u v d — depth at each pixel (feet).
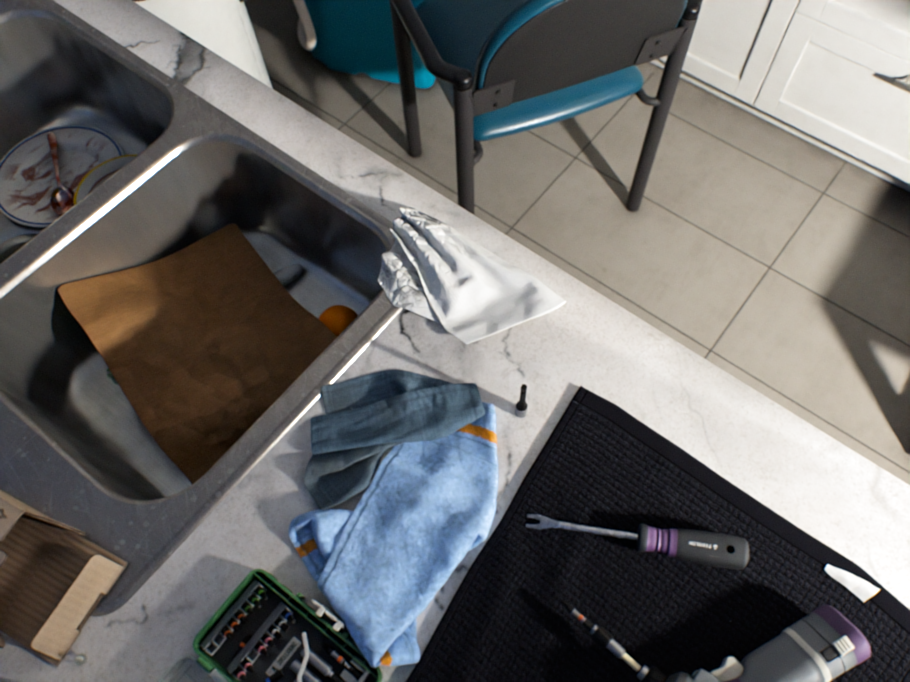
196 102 3.561
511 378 2.912
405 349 2.972
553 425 2.824
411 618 2.479
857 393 6.113
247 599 2.522
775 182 7.081
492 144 7.323
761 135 7.338
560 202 7.001
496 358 2.951
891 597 2.525
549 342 2.981
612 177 7.127
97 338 3.296
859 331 6.367
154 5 5.283
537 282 3.064
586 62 5.057
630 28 4.871
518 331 3.004
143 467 3.423
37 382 3.422
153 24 3.808
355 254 3.550
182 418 3.366
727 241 6.788
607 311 3.042
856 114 6.509
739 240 6.791
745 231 6.835
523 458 2.767
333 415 2.838
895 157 6.545
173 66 3.677
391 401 2.829
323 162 3.402
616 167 7.181
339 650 2.468
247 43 6.126
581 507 2.662
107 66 3.853
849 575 2.549
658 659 2.447
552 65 4.928
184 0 5.360
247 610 2.471
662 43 5.181
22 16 3.862
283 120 3.516
